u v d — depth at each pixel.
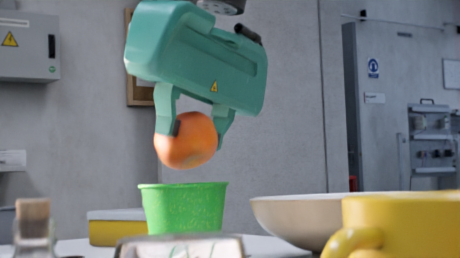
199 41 0.687
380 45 7.352
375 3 7.355
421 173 6.996
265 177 3.399
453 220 0.315
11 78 2.921
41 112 3.085
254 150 3.375
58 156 3.114
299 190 3.507
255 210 0.900
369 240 0.318
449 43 7.978
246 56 0.755
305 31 3.600
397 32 7.505
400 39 7.529
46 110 3.099
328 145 3.676
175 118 0.682
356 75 5.755
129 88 3.304
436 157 7.106
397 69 7.470
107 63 3.278
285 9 3.539
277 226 0.864
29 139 3.047
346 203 0.348
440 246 0.315
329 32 3.752
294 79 3.539
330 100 3.722
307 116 3.568
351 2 7.161
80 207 3.155
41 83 3.095
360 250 0.319
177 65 0.659
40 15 2.971
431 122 7.132
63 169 3.123
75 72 3.187
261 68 0.782
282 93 3.492
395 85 7.436
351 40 5.771
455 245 0.314
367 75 7.215
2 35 2.875
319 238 0.842
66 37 3.174
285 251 1.047
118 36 3.319
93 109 3.223
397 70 7.469
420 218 0.317
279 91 3.482
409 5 7.647
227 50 0.728
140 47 0.641
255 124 3.389
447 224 0.315
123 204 3.273
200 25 0.675
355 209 0.339
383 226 0.325
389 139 7.328
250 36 0.782
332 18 3.772
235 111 0.764
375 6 7.352
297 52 3.562
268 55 3.461
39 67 2.952
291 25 3.553
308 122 3.569
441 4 7.948
